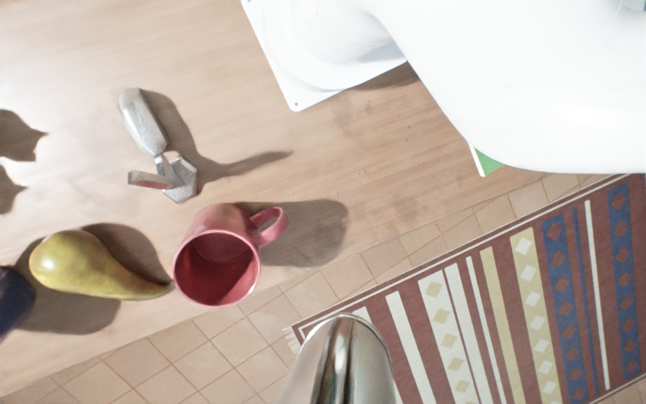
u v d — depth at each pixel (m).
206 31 0.343
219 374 1.575
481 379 1.963
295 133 0.389
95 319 0.394
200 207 0.387
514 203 1.691
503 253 1.754
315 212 0.420
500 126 0.148
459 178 0.452
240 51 0.354
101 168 0.354
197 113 0.361
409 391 1.863
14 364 0.388
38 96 0.326
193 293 0.322
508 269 1.790
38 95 0.326
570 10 0.119
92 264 0.330
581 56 0.125
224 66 0.355
